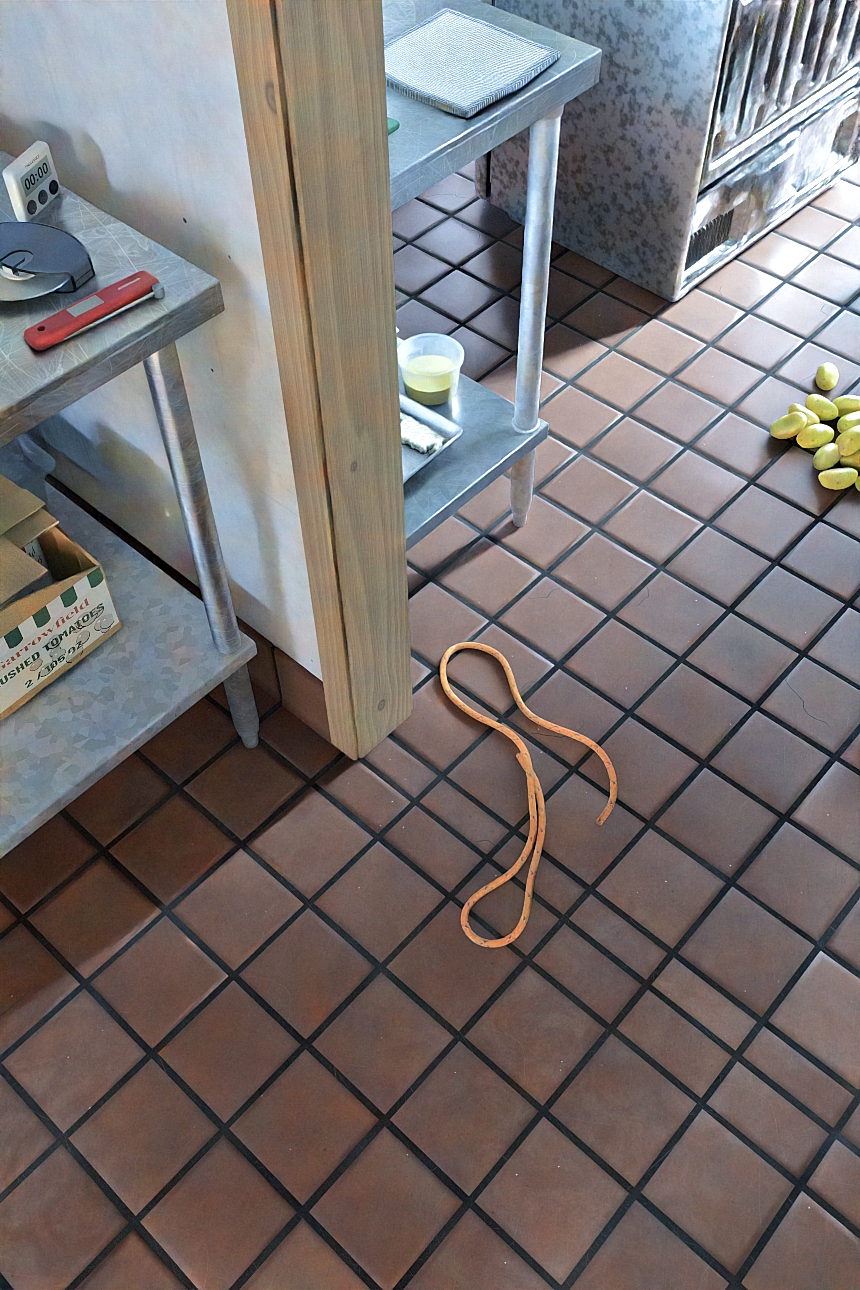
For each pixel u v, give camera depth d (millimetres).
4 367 1220
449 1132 1621
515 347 2653
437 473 2050
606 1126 1623
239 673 1833
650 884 1843
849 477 2334
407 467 2059
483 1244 1536
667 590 2211
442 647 2134
